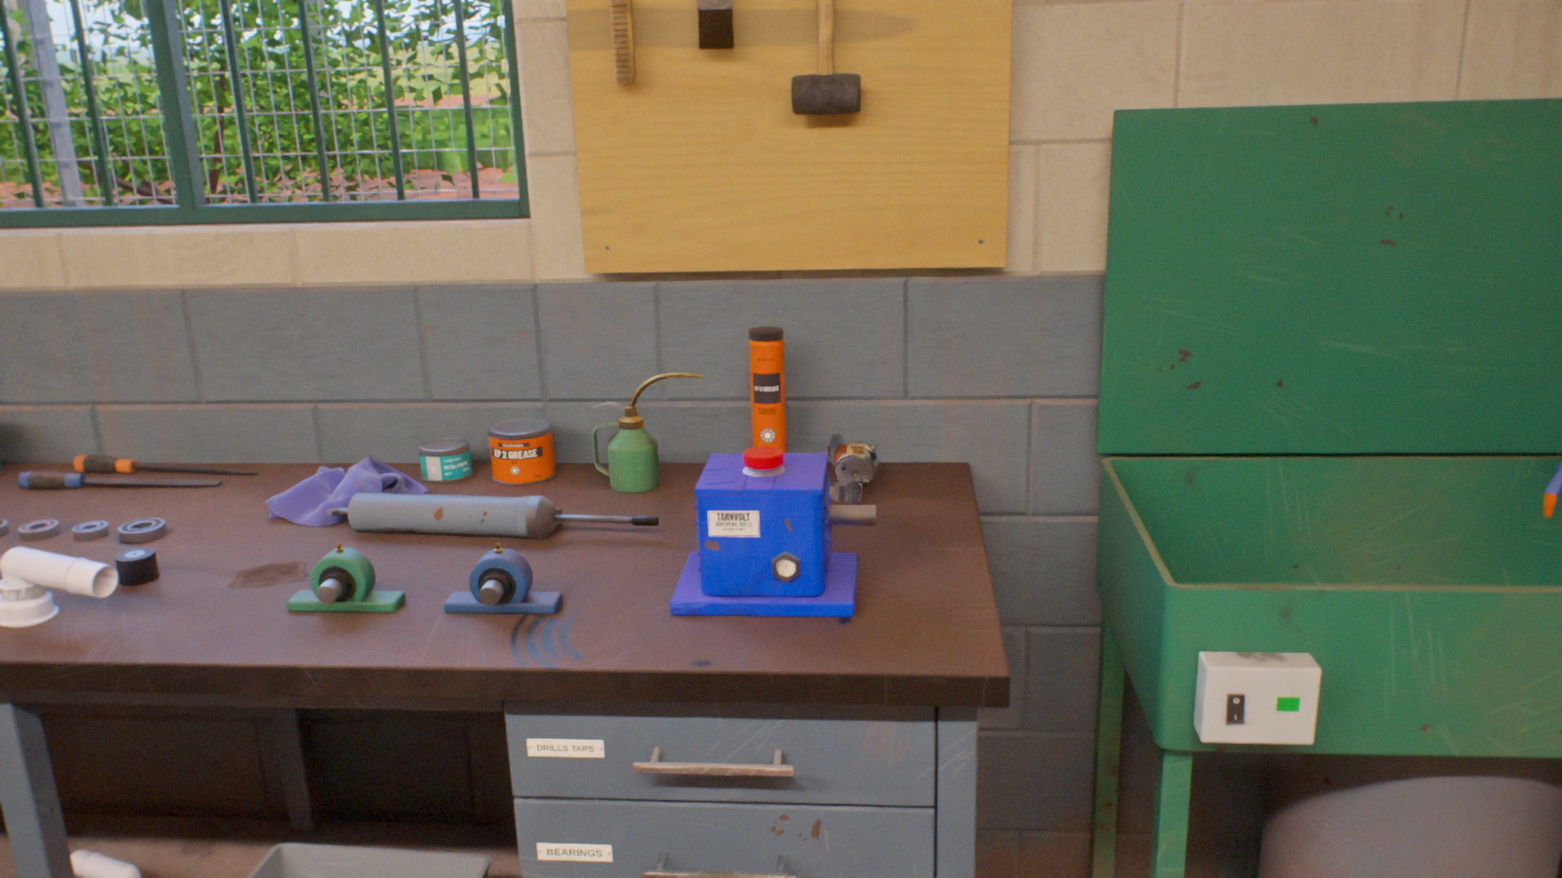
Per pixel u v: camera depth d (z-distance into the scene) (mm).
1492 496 1940
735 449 2094
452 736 2304
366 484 1893
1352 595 1477
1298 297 1886
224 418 2162
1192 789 2201
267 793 2381
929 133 1890
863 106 1887
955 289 1985
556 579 1629
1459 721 1511
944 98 1873
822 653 1402
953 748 1414
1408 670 1498
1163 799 1595
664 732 1445
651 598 1562
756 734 1435
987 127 1880
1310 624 1492
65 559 1515
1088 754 2199
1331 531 1979
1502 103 1774
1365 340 1898
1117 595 1831
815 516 1467
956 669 1356
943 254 1940
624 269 1992
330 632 1494
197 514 1917
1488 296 1861
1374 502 1960
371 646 1454
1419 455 1995
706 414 2081
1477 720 1508
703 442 2096
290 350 2115
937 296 1991
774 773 1398
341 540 1790
